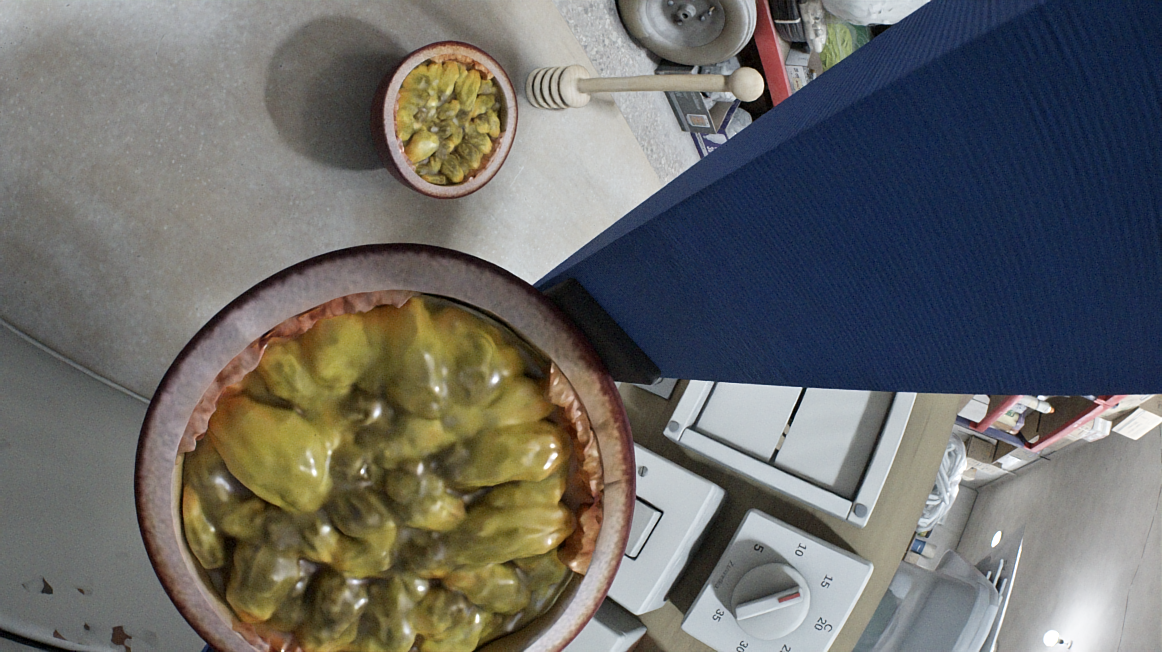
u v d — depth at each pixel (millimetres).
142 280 110
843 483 219
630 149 272
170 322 120
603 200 267
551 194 236
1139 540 1155
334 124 146
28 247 75
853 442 226
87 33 70
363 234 169
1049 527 2681
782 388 263
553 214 241
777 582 195
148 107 96
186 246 119
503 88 157
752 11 1057
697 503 233
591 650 216
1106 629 1057
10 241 69
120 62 83
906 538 196
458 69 143
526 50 196
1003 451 3453
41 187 74
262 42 116
